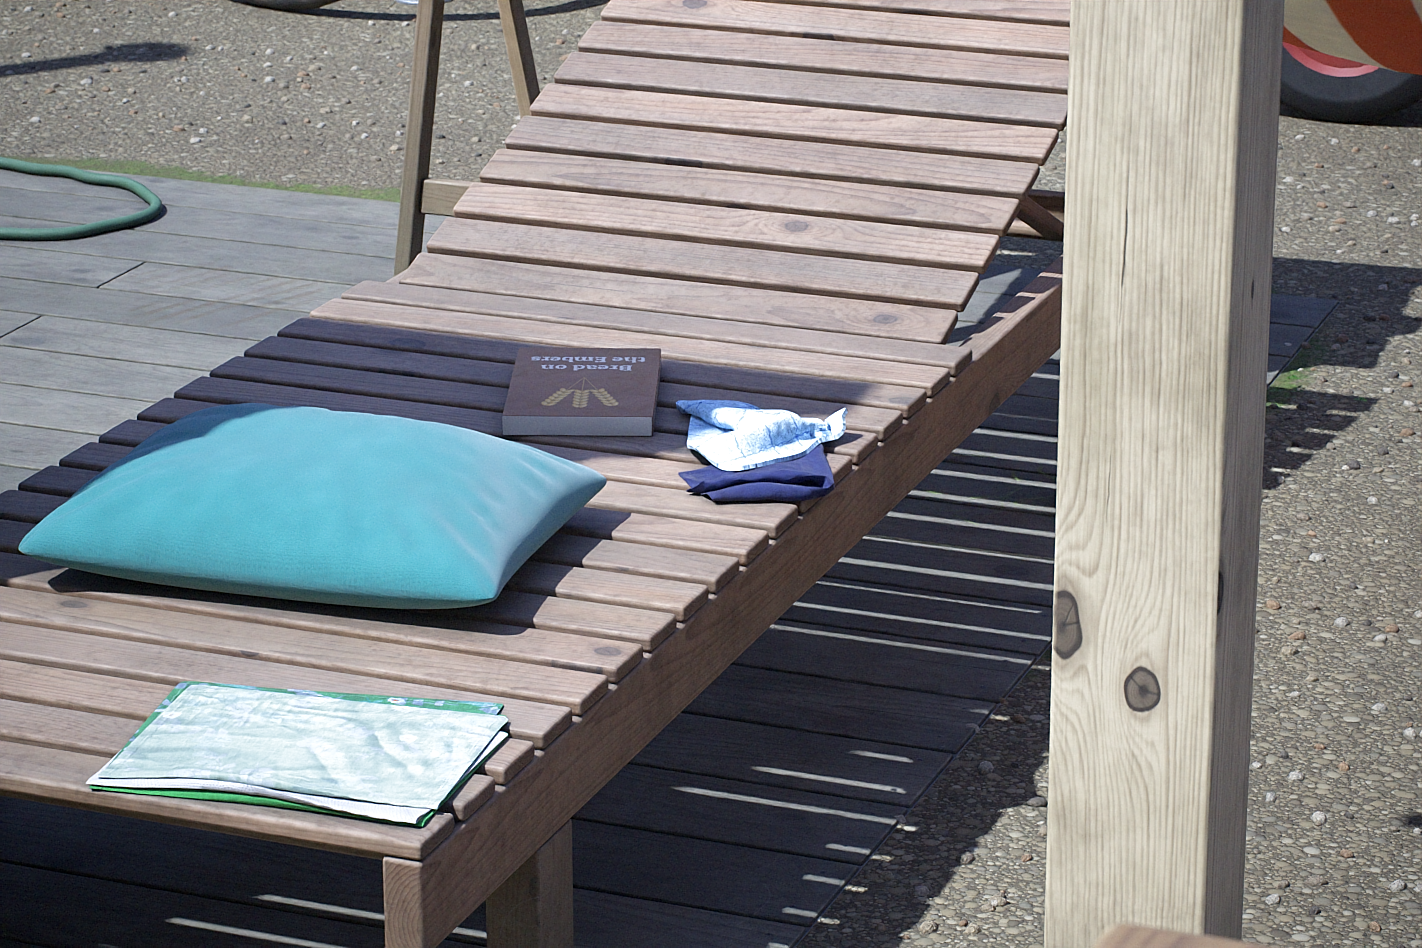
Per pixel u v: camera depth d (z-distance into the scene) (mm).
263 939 3166
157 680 2852
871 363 3561
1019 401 4492
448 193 4794
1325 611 3871
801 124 3973
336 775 2659
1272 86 2255
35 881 3271
